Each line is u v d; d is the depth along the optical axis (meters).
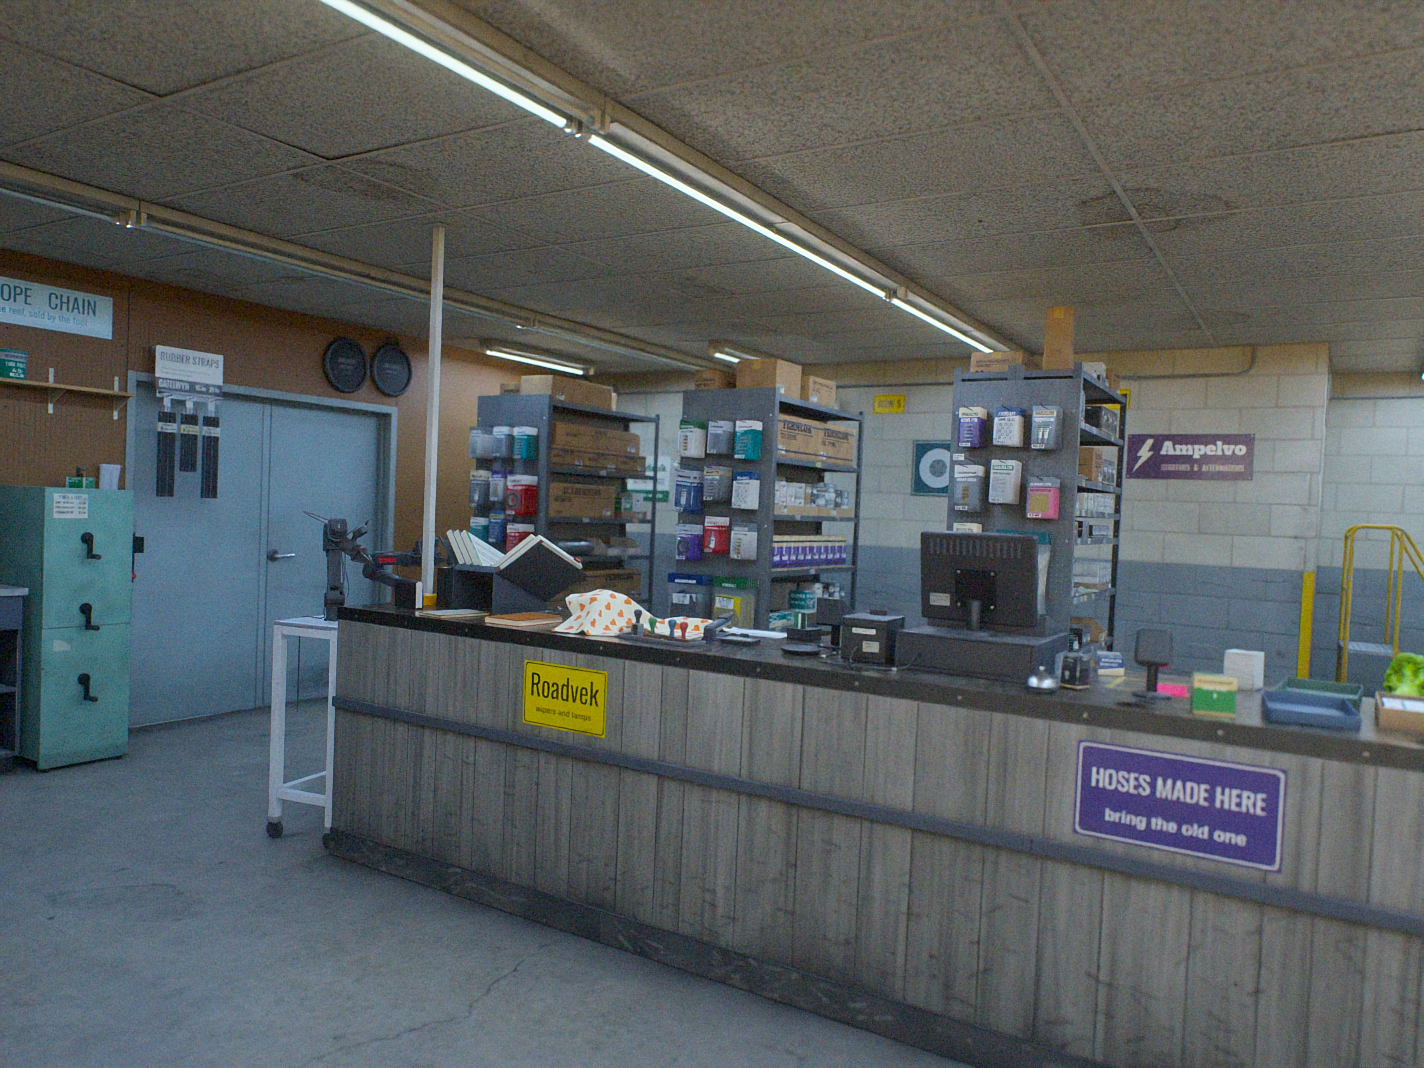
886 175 3.515
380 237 4.653
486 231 4.477
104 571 5.210
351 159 3.586
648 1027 2.810
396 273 5.350
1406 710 2.357
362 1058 2.595
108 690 5.258
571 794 3.408
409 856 3.810
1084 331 6.180
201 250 5.070
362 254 4.999
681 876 3.173
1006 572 2.924
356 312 6.607
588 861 3.368
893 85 2.793
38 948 3.131
